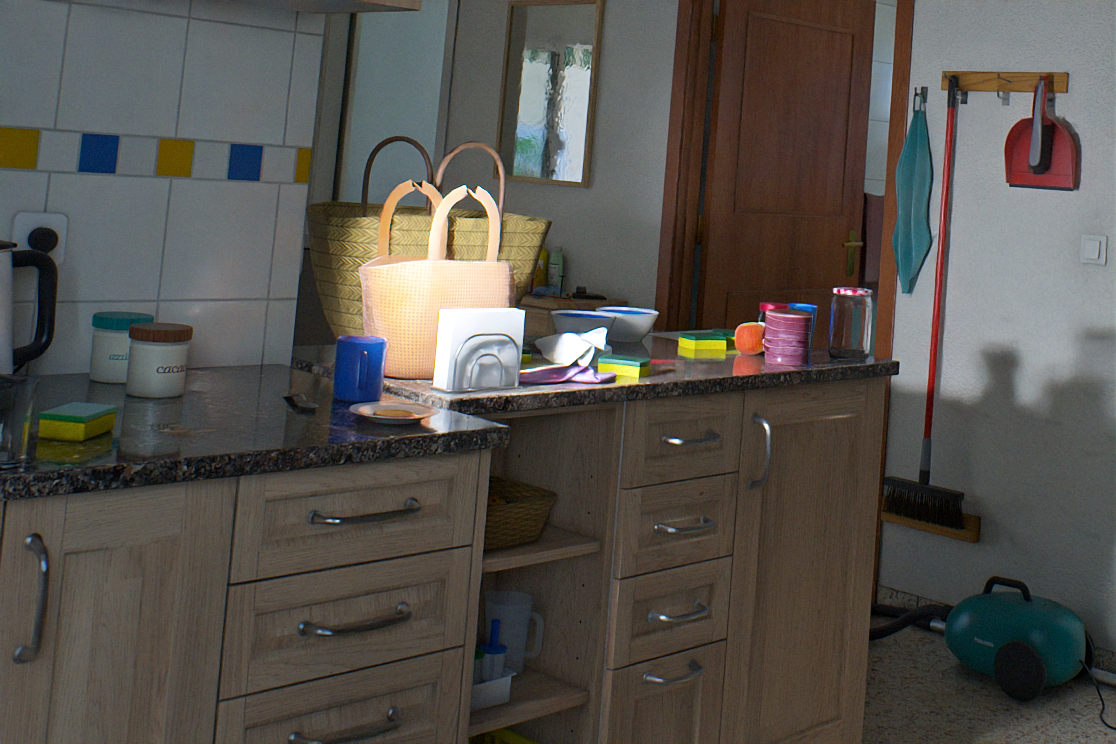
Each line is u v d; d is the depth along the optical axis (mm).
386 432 2039
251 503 1885
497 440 2140
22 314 2241
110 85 2356
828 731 3016
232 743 1853
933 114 4592
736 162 5413
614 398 2559
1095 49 4255
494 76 6015
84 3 2327
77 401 2071
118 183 2362
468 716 2135
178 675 1802
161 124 2420
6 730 1643
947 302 4466
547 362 2769
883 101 6423
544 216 5704
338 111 6877
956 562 4323
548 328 5140
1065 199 4253
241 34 2533
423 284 2441
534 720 2648
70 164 2303
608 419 2625
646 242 5327
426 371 2460
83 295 2314
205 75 2481
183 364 2182
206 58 2483
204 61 2480
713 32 5399
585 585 2609
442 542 2110
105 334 2241
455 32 6211
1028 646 3732
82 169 2318
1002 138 4418
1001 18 4477
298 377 2440
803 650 2962
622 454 2619
